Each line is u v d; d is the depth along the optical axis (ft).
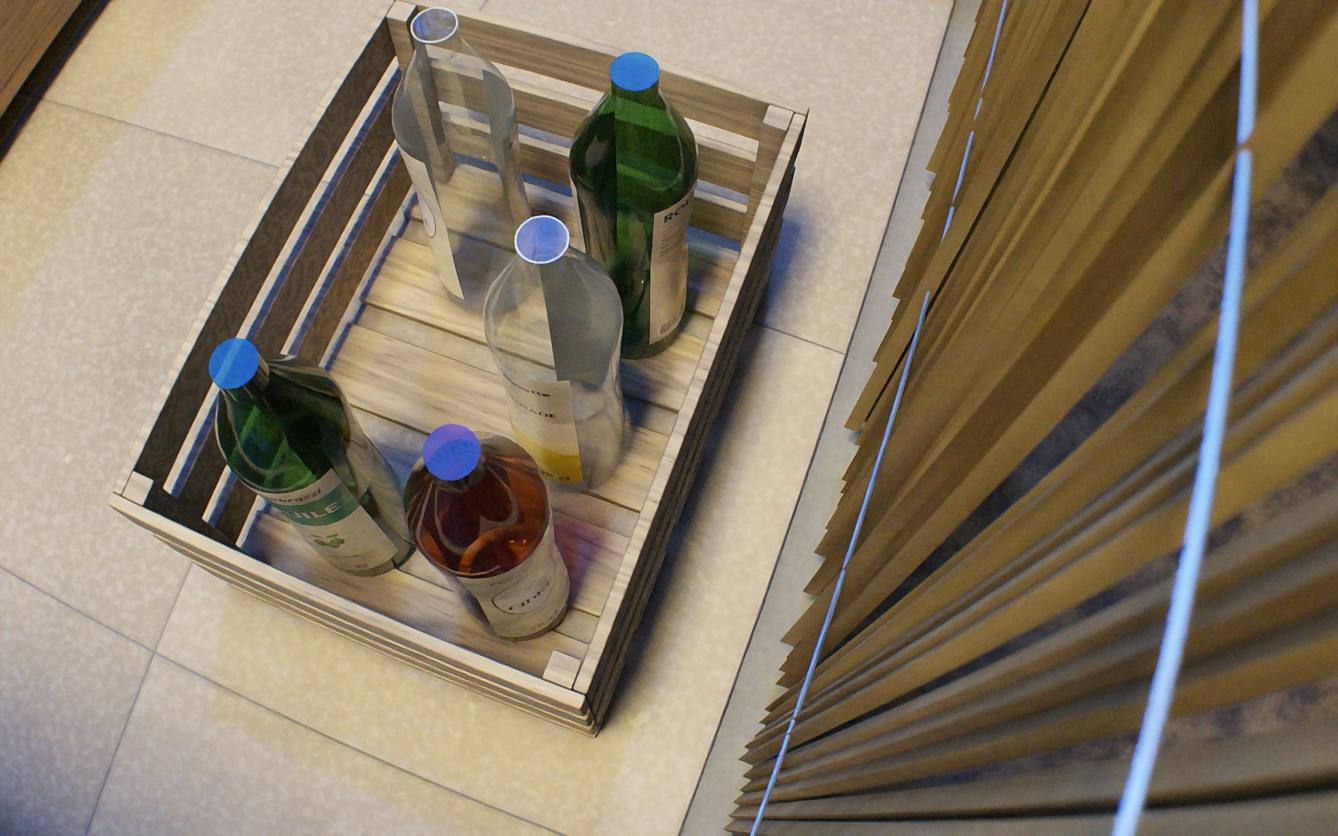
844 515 2.186
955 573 0.935
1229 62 0.629
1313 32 0.441
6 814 2.264
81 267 2.778
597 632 1.813
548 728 2.429
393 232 2.837
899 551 1.236
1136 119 0.788
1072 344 0.789
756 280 2.386
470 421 2.643
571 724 2.223
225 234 2.822
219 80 3.001
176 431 1.996
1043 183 1.144
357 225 2.556
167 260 2.791
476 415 2.649
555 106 2.454
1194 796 0.393
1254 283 0.527
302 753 2.378
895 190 2.940
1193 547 0.410
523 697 1.992
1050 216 1.093
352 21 3.081
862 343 2.831
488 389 2.672
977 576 0.921
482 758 2.399
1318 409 0.361
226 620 2.474
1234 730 2.458
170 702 2.397
